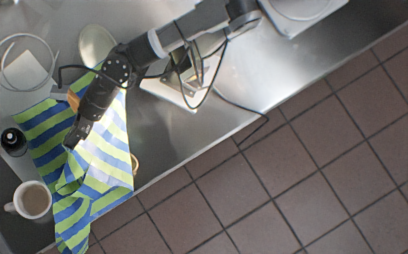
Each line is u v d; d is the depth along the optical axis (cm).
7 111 176.0
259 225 262.4
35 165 168.1
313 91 267.5
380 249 261.2
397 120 266.4
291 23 176.1
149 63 141.6
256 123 266.4
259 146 265.5
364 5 178.1
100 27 175.0
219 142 265.8
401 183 263.6
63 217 170.5
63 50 177.6
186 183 264.3
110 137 167.4
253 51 177.1
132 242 262.2
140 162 174.5
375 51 268.8
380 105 266.7
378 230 261.9
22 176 174.3
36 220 173.3
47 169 173.2
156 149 174.8
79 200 171.4
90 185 163.4
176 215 263.1
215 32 148.4
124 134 170.6
